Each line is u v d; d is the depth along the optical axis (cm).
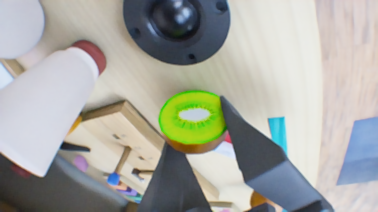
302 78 13.0
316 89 13.3
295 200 8.4
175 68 15.2
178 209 11.9
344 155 136.3
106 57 16.0
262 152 7.8
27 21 12.0
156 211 10.6
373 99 92.0
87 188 51.7
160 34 11.4
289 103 15.0
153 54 12.3
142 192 44.1
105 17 13.0
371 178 152.5
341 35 74.1
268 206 6.6
